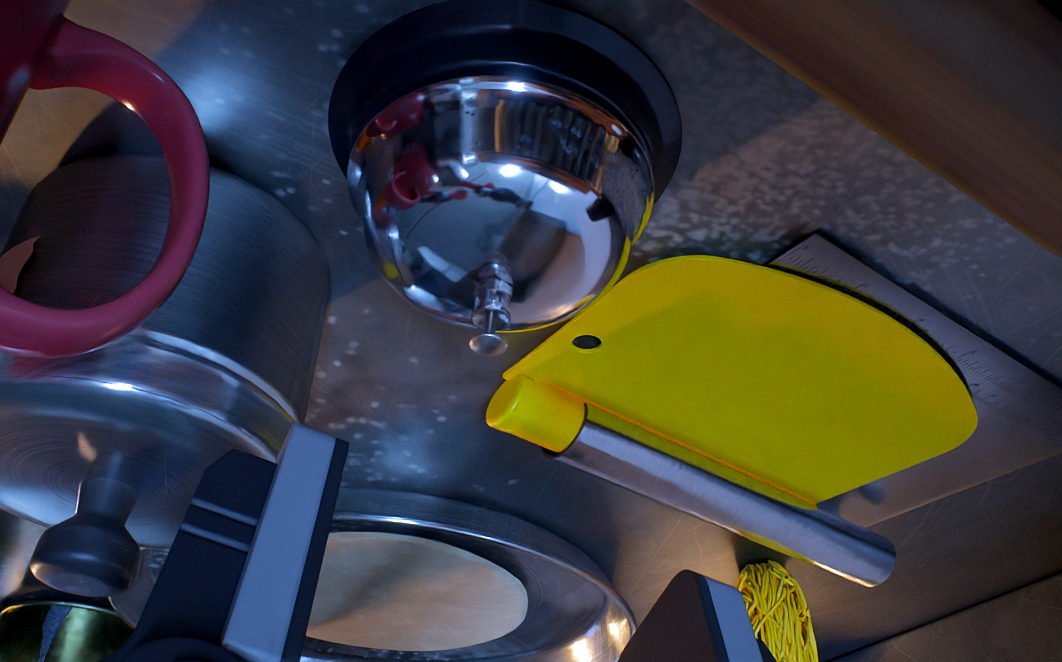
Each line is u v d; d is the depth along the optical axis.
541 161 0.204
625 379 0.323
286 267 0.260
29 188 0.272
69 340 0.179
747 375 0.318
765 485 0.365
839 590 0.470
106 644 0.522
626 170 0.219
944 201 0.259
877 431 0.341
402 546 0.435
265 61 0.233
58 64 0.202
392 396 0.350
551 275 0.217
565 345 0.310
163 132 0.218
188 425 0.222
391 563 0.450
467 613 0.497
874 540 0.390
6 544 0.474
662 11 0.217
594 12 0.218
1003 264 0.278
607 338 0.306
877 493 0.385
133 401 0.216
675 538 0.432
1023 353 0.311
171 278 0.193
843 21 0.129
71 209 0.244
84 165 0.253
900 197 0.259
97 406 0.217
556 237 0.210
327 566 0.457
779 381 0.320
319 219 0.277
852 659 0.531
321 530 0.101
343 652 0.574
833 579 0.460
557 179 0.205
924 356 0.305
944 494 0.383
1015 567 0.440
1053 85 0.139
